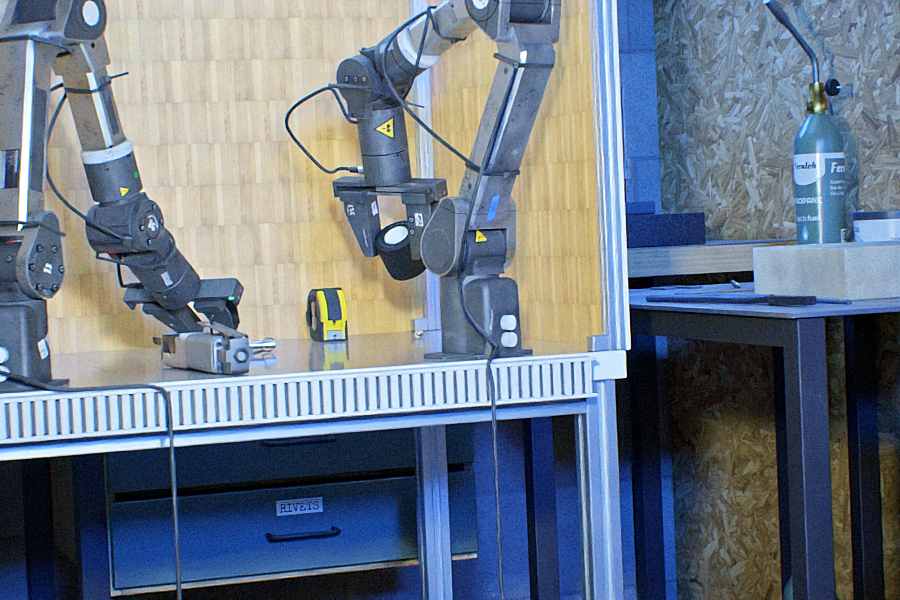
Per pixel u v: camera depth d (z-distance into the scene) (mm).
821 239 2974
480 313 2235
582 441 2287
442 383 2162
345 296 2814
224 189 2751
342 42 2803
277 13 2770
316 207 2796
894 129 3063
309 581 3630
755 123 3475
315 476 3005
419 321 2833
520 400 2191
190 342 2225
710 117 3632
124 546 2873
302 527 2961
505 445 3751
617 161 2258
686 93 3717
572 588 3804
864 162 3150
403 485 3012
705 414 3719
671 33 3762
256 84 2762
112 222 2247
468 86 2687
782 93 3381
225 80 2747
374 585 3671
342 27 2802
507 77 2178
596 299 2335
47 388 2063
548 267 2464
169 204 2725
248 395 2087
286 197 2781
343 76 2371
